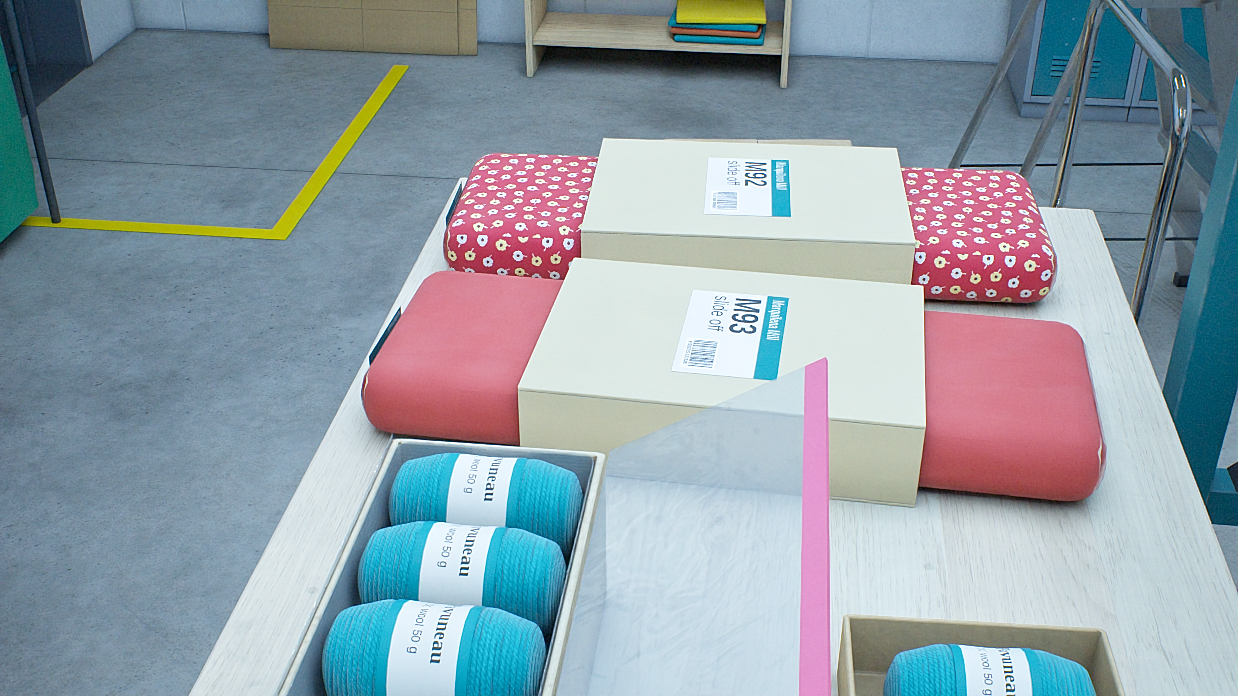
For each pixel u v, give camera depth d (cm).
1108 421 115.2
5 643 222.5
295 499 106.2
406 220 351.4
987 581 98.3
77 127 402.7
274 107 415.7
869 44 448.9
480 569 79.8
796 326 113.6
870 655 89.3
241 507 252.3
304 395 283.5
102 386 286.3
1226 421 129.1
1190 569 99.4
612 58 451.6
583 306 116.3
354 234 344.8
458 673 73.6
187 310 312.9
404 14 451.0
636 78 436.3
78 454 266.1
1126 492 107.0
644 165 140.6
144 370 291.5
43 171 342.3
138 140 394.6
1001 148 389.9
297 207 357.4
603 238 128.7
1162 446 112.2
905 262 127.4
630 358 109.4
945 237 129.2
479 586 79.6
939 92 426.2
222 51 457.2
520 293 120.1
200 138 395.9
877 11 443.2
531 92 426.1
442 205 358.8
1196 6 252.1
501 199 136.1
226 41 465.5
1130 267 330.2
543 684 76.1
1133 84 399.4
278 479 259.4
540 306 118.2
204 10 469.9
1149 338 302.6
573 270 121.7
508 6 456.7
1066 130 234.3
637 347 110.8
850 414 102.8
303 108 415.1
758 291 118.5
